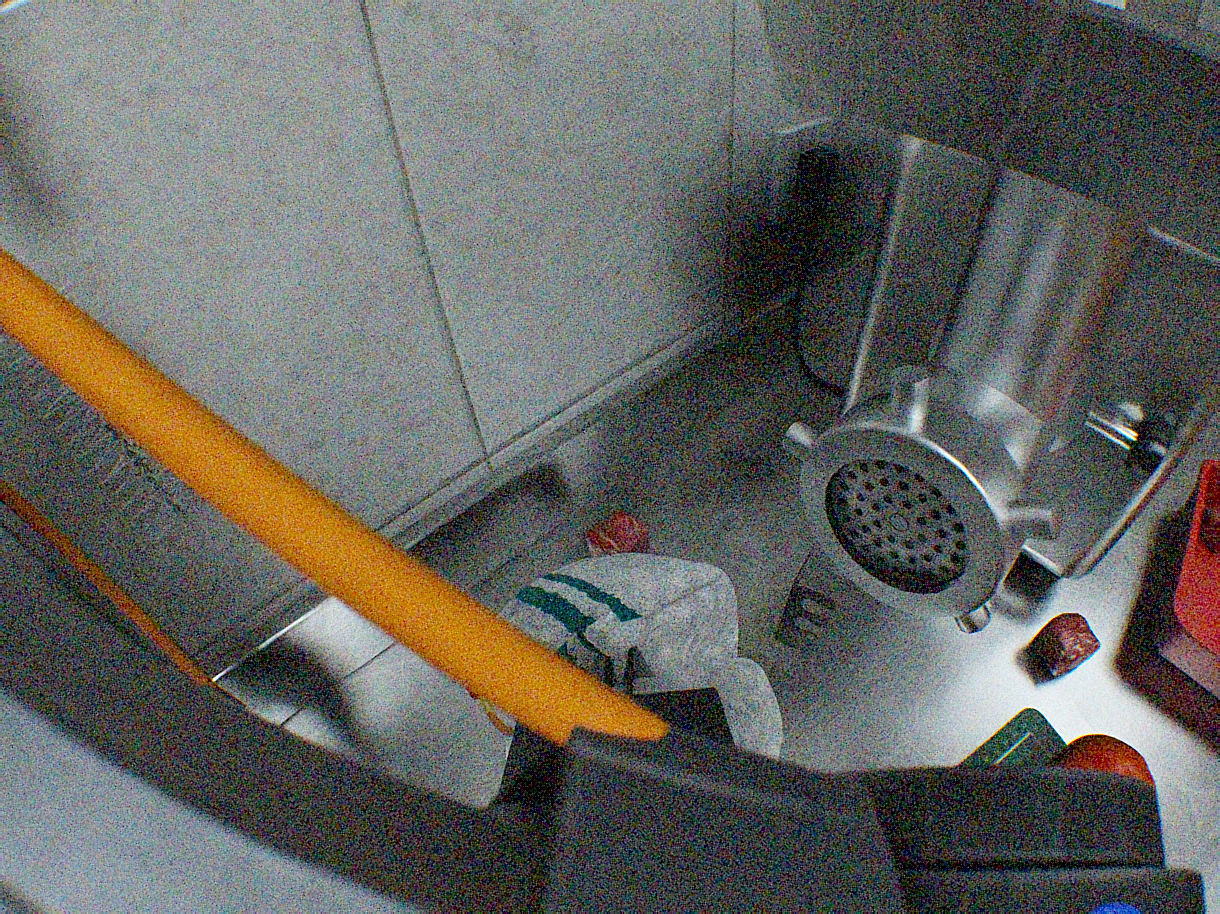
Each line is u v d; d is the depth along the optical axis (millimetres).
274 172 212
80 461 209
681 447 517
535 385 394
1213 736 275
